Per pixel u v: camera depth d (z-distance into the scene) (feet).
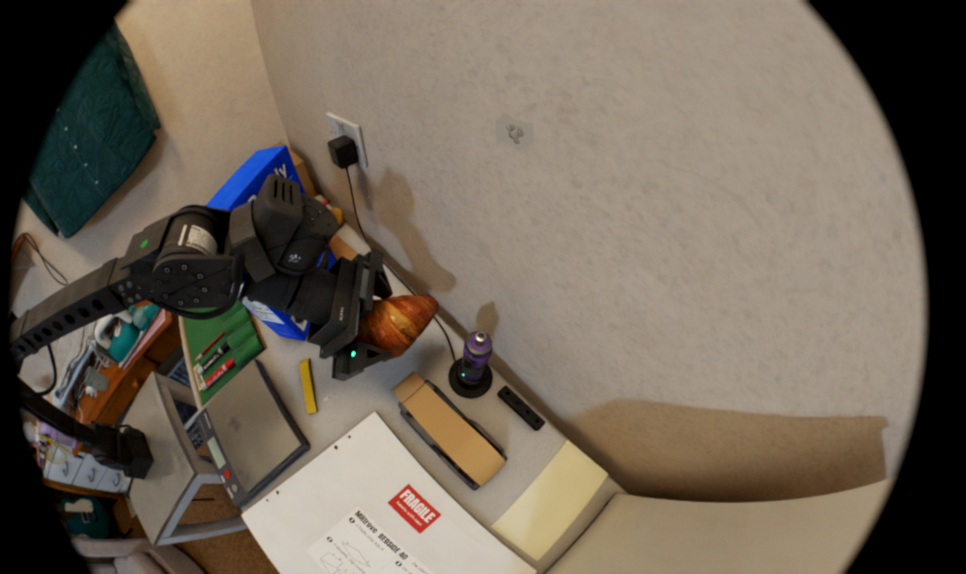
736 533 0.367
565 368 1.185
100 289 0.258
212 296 0.520
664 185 0.431
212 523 1.359
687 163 0.362
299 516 1.041
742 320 0.424
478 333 1.054
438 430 1.136
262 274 0.581
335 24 0.690
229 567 1.887
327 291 0.785
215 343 1.523
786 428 0.371
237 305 1.650
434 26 0.498
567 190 0.635
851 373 0.167
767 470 0.456
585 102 0.436
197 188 2.027
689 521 0.600
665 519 0.723
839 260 0.164
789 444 0.365
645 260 0.579
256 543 2.297
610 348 0.872
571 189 0.623
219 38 0.986
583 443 1.549
